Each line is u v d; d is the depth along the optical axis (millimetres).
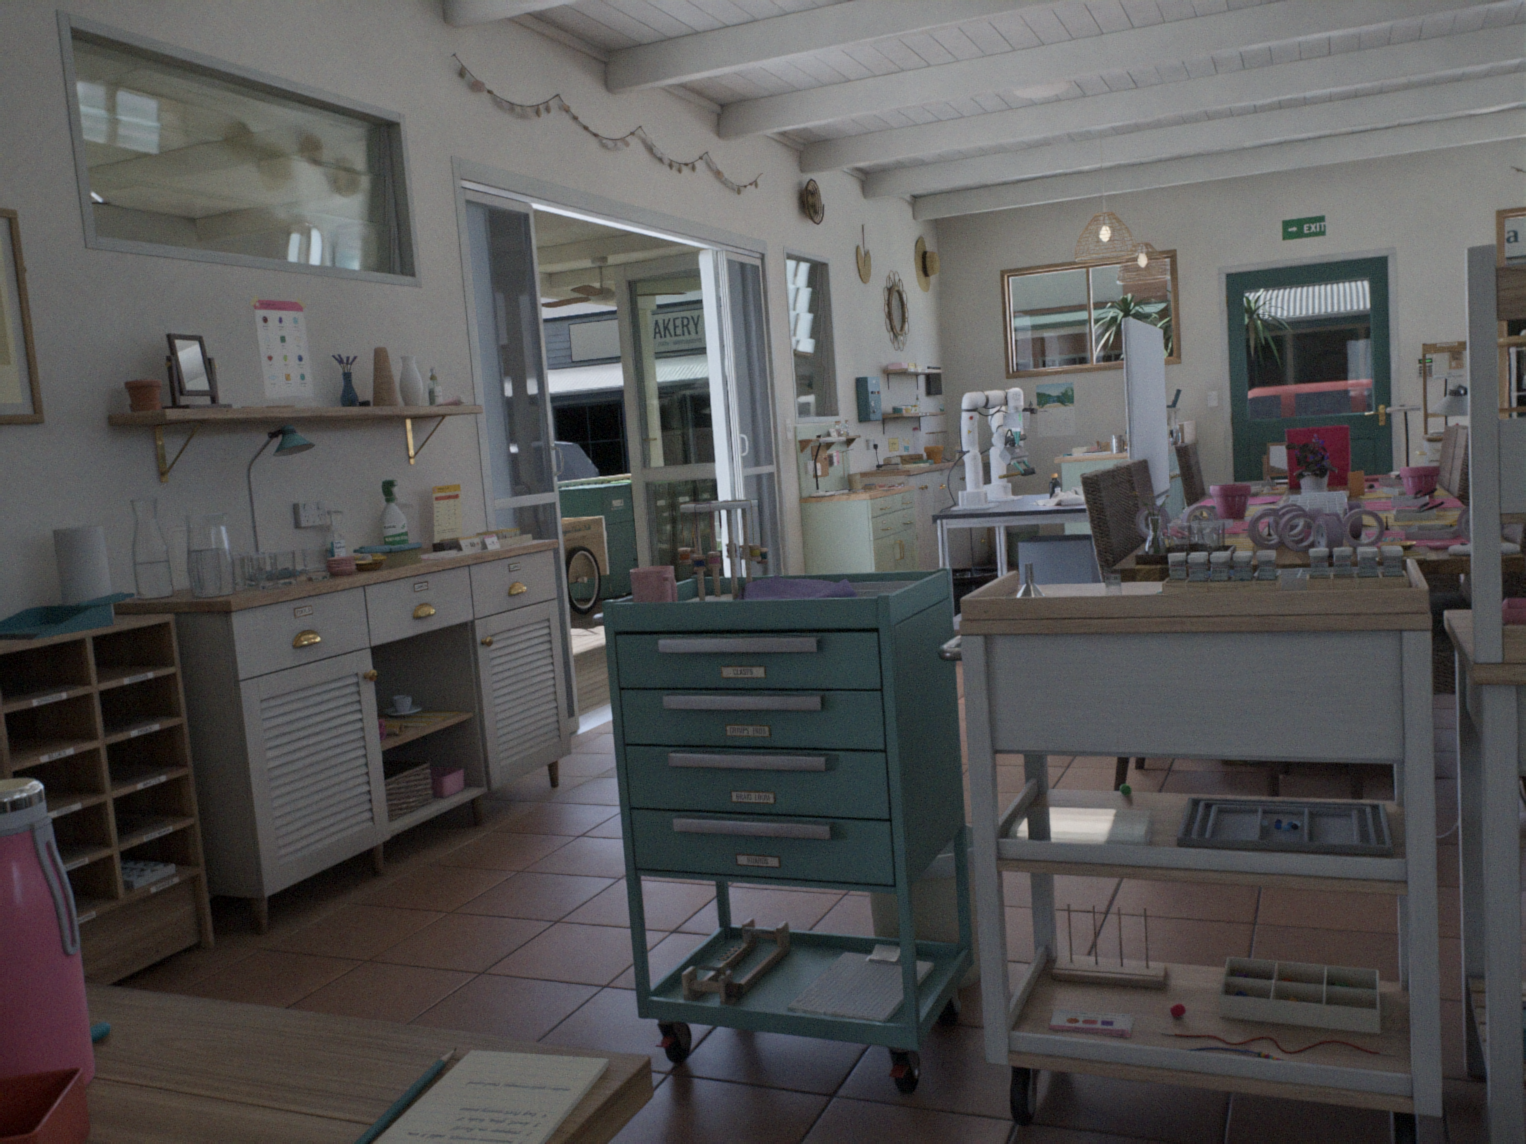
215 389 3714
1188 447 6242
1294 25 5949
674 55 5842
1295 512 3749
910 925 2268
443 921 3440
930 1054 2512
